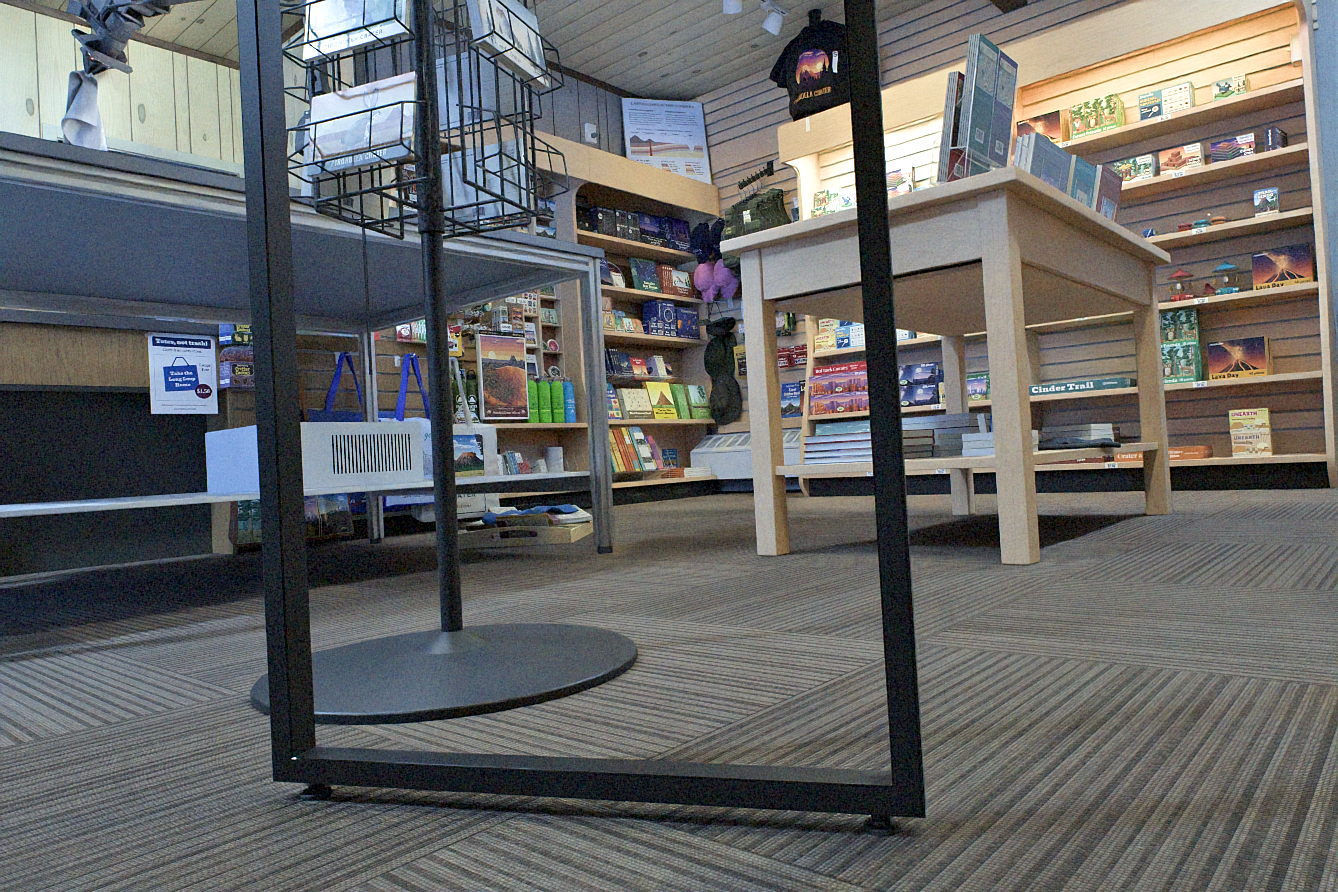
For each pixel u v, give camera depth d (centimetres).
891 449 57.9
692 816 63.4
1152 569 163.8
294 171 489.0
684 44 533.0
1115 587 147.0
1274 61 370.6
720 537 276.5
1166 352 375.9
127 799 73.4
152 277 244.5
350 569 244.4
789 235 210.0
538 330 510.1
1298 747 70.0
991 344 182.0
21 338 273.4
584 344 250.8
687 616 142.9
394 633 142.7
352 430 219.1
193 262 230.6
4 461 284.7
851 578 174.1
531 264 236.6
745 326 223.4
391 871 57.3
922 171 474.9
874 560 199.5
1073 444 223.8
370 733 88.2
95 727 96.3
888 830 58.4
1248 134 365.1
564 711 92.1
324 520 331.2
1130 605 131.1
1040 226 196.9
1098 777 66.3
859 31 58.6
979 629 120.4
